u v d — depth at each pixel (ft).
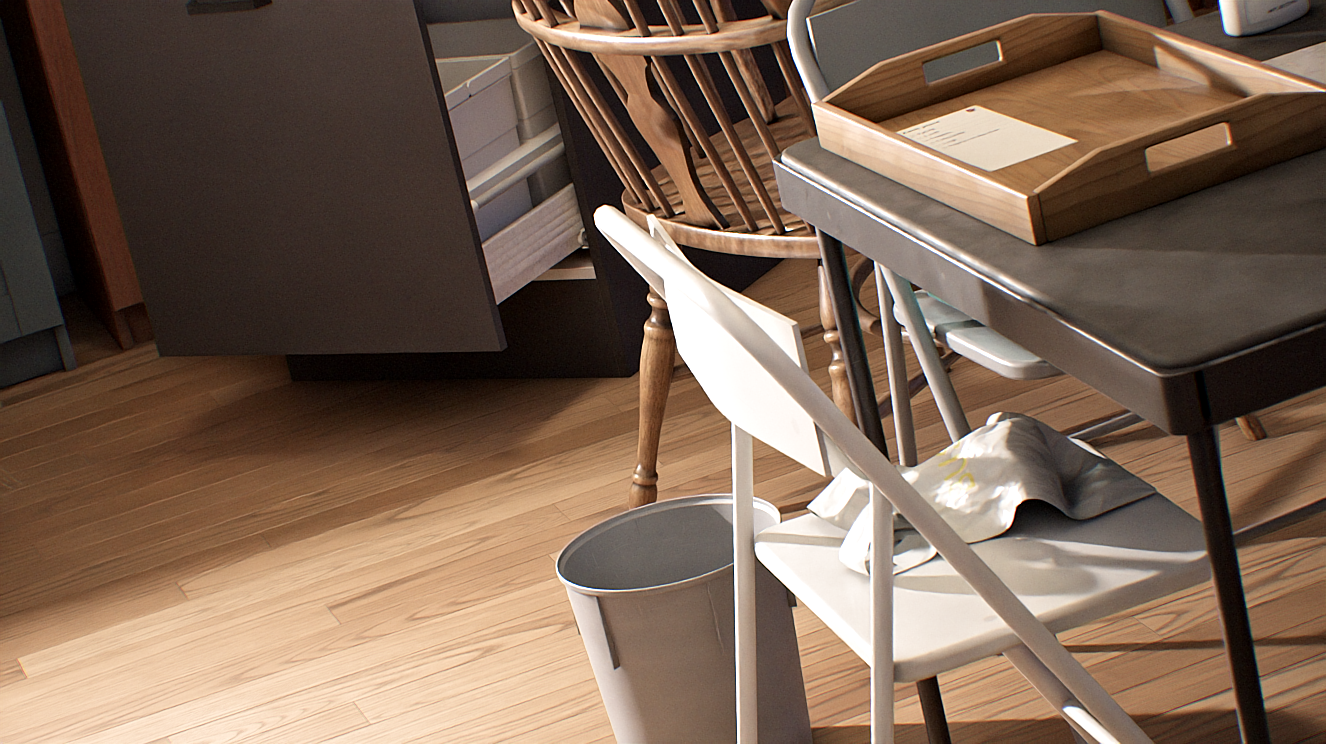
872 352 17.085
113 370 19.450
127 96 17.225
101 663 15.624
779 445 10.228
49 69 19.175
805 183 11.576
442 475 16.842
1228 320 9.481
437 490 16.675
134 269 19.568
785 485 15.783
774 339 9.995
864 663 13.911
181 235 17.388
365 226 16.801
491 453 16.968
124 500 17.495
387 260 16.813
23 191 19.244
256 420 18.157
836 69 12.889
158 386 19.019
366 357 18.288
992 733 13.110
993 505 10.918
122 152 17.375
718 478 16.036
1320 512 14.245
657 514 13.399
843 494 11.190
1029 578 10.560
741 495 11.284
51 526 17.383
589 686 14.283
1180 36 11.468
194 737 14.669
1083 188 10.372
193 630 15.745
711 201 14.476
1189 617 13.633
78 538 17.144
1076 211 10.380
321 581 15.947
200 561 16.504
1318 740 12.475
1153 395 9.388
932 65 13.061
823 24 12.833
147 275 17.596
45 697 15.409
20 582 16.767
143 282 17.627
